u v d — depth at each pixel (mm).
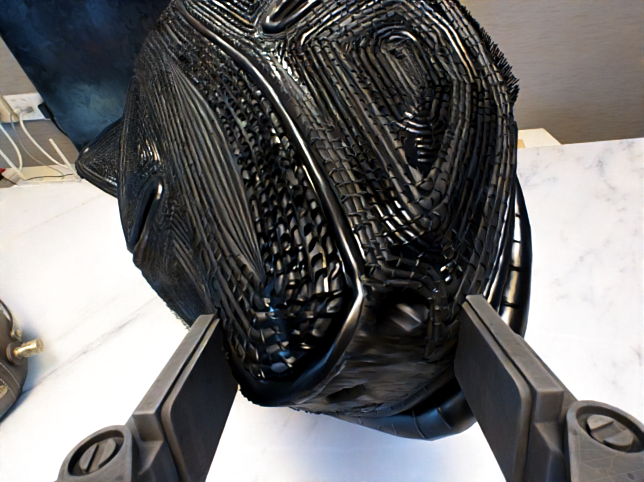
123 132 237
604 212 481
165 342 379
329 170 95
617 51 1016
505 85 141
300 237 87
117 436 71
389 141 110
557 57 1022
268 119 122
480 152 117
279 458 290
